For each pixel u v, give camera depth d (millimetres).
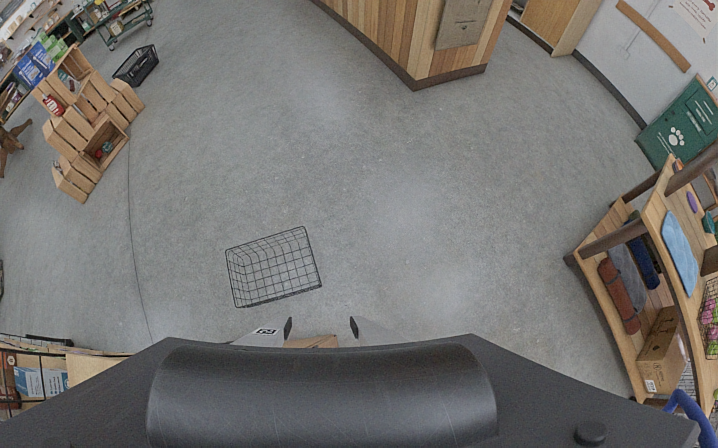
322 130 1447
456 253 1179
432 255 1176
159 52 1961
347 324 1056
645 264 937
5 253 1031
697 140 908
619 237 778
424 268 1152
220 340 1005
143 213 1238
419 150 1400
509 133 1478
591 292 1081
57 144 909
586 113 1640
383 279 1133
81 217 1218
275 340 122
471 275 1138
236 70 1705
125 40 2283
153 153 1408
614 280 897
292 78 1638
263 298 1089
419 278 1135
